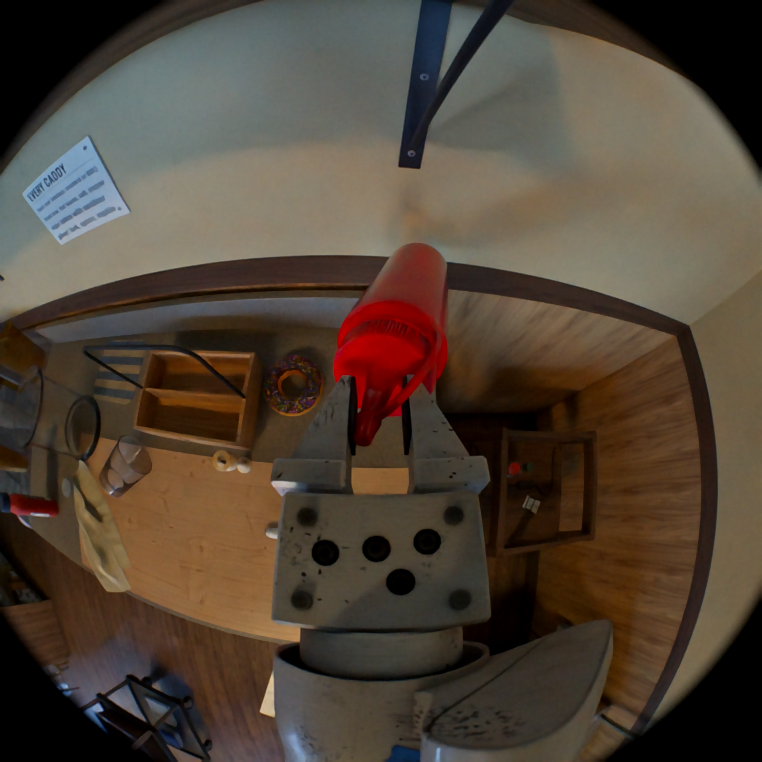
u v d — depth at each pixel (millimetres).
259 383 496
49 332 435
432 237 363
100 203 208
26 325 397
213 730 613
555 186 247
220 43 85
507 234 341
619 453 750
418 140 203
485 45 103
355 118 198
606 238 301
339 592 68
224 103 155
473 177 262
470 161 241
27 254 203
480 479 100
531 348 676
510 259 389
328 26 94
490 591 1164
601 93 106
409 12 80
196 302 444
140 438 454
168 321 489
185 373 496
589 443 723
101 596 887
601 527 764
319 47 116
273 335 540
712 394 372
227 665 905
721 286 272
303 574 71
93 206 206
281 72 137
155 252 340
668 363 546
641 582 478
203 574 385
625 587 538
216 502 434
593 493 658
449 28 93
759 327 192
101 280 362
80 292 368
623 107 107
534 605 1029
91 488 399
